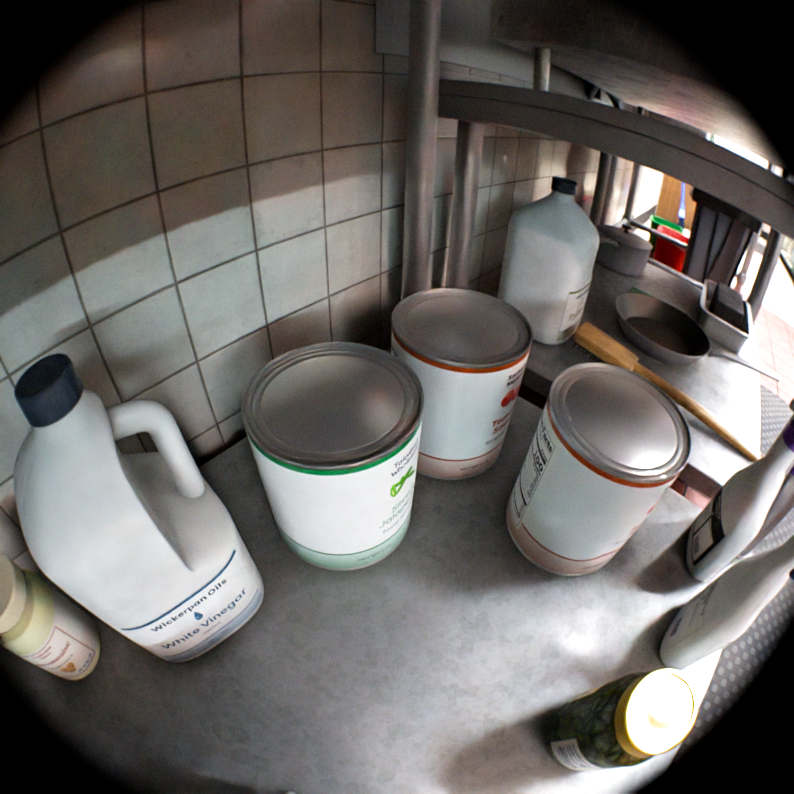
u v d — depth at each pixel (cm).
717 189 30.3
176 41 25.2
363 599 39.5
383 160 53.6
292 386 37.2
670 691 18.3
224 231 42.4
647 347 70.5
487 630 36.5
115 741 23.9
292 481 32.2
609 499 31.2
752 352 77.2
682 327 78.7
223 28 27.4
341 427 33.6
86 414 21.7
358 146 49.1
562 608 37.6
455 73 49.1
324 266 56.5
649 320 82.9
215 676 31.9
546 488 36.6
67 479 19.9
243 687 31.4
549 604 38.1
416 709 30.6
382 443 32.3
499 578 41.0
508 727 28.4
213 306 46.5
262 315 52.8
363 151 50.2
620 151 37.0
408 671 33.6
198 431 53.6
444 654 34.8
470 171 57.4
